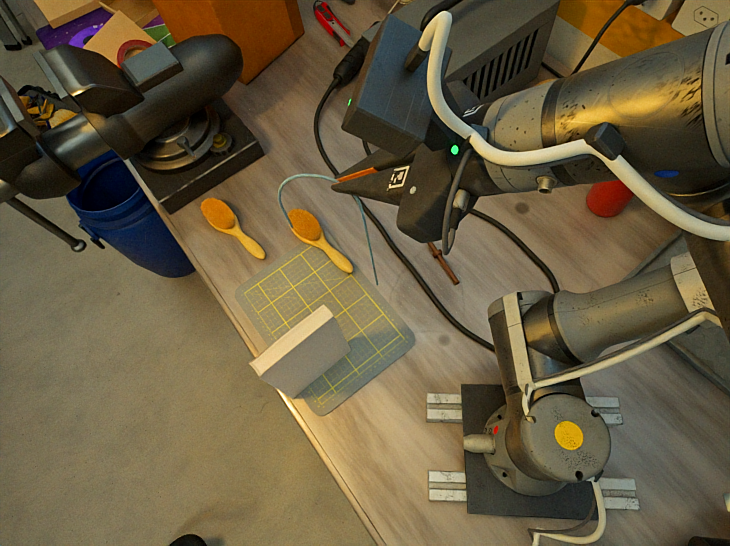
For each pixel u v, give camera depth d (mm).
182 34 1106
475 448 636
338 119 1028
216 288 884
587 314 509
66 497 1587
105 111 795
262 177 982
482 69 864
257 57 1072
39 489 1606
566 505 644
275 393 1664
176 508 1539
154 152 922
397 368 789
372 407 766
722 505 668
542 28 878
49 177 811
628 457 702
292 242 910
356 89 280
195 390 1696
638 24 854
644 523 667
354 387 779
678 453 699
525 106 265
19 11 2706
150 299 1867
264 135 1029
